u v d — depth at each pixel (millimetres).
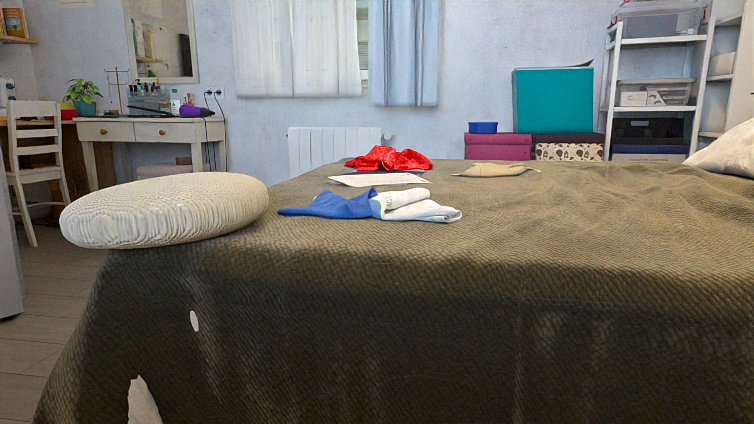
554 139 2565
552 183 1345
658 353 645
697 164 1671
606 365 669
